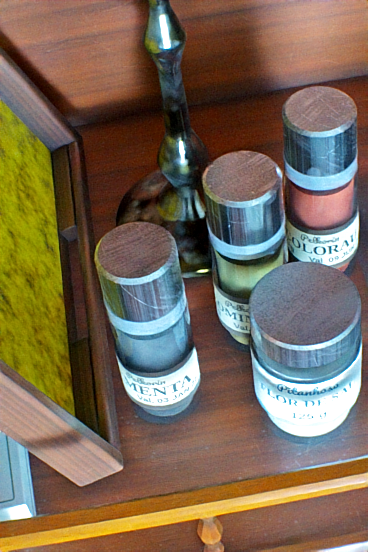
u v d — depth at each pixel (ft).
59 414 1.828
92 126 2.616
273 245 1.978
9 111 2.383
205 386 2.110
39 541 1.730
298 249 2.167
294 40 2.526
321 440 2.006
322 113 1.945
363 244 2.293
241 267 1.956
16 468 1.922
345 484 1.734
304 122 1.935
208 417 2.065
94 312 2.162
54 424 1.825
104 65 2.503
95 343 2.114
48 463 1.915
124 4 2.384
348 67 2.610
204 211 2.299
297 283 1.858
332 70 2.610
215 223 1.893
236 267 1.961
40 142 2.471
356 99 2.579
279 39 2.518
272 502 1.739
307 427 1.976
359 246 2.291
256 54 2.542
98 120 2.624
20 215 2.204
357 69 2.618
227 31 2.480
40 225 2.274
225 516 1.929
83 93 2.555
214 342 2.174
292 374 1.863
